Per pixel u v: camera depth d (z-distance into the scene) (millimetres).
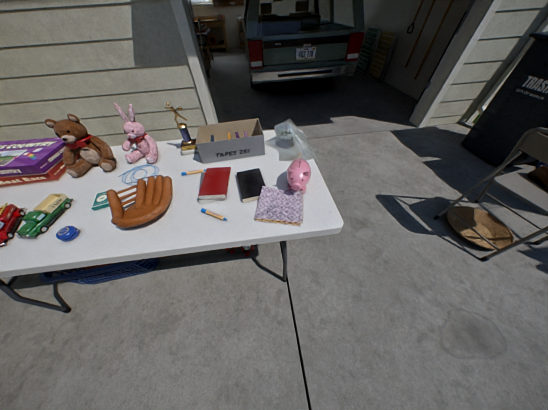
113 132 2095
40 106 1828
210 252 1406
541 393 854
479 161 1987
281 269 1295
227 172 813
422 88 3017
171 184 763
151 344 1041
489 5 1665
